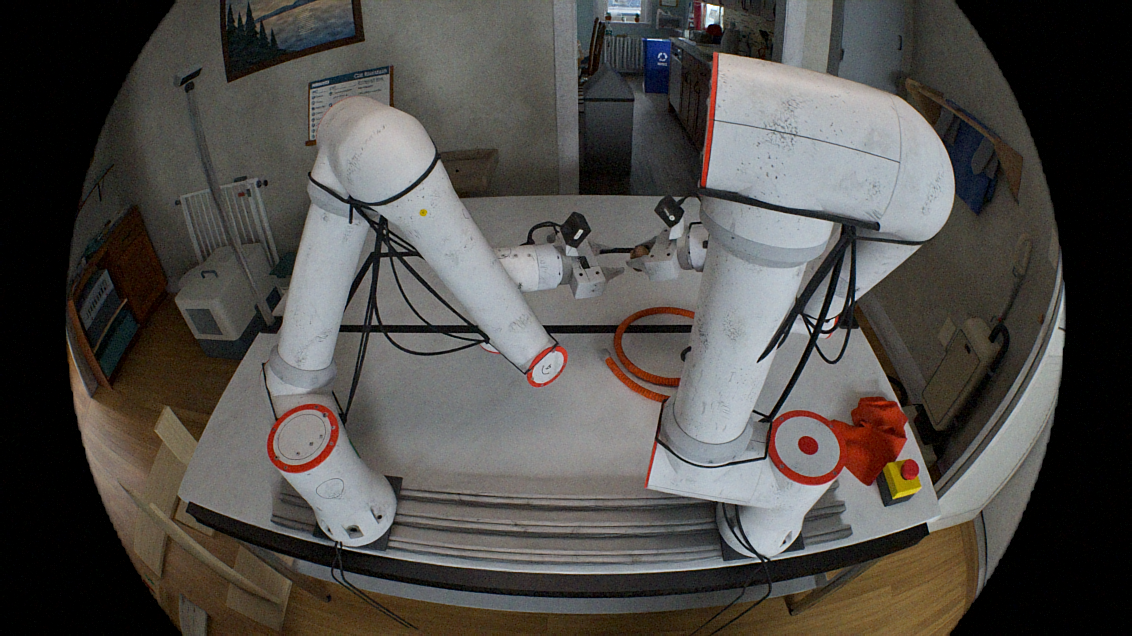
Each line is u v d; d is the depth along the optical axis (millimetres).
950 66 1149
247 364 964
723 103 267
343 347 1010
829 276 469
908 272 1786
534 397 896
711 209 339
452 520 678
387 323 1072
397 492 704
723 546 619
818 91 253
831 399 853
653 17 6185
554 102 1810
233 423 824
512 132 1905
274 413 571
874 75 1467
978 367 1100
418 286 1182
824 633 1027
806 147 260
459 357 982
